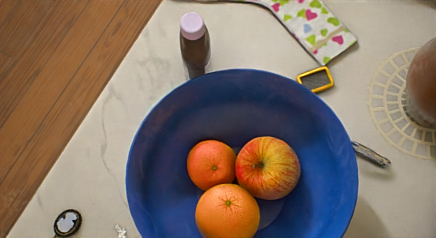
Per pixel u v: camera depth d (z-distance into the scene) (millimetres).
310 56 879
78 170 841
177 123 813
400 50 878
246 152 768
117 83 876
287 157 759
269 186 751
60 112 1821
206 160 781
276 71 874
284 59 879
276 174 749
